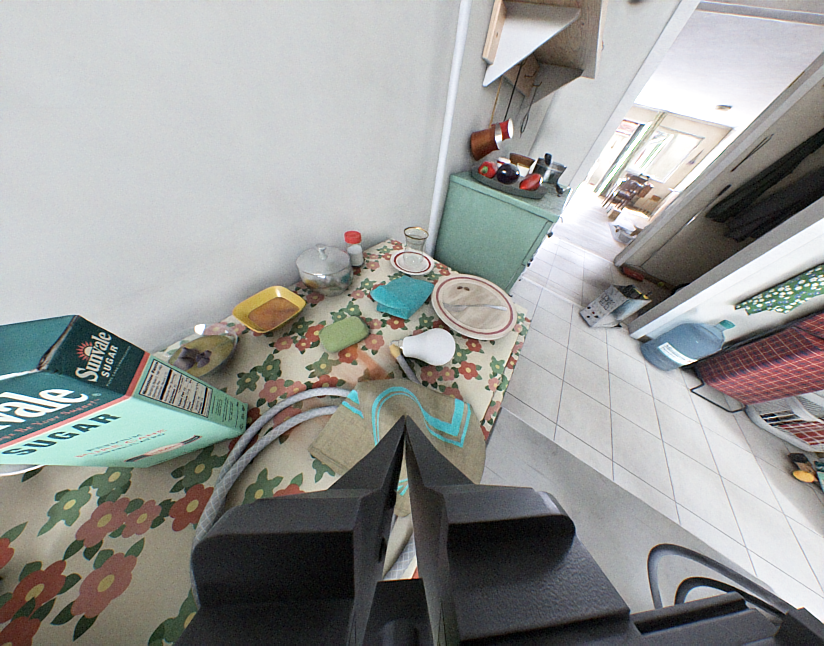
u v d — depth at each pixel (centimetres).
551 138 124.8
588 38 47.7
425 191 59.1
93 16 12.7
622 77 96.1
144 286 21.8
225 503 17.5
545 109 113.4
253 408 23.0
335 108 28.4
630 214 586.1
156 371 13.3
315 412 23.2
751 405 131.8
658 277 252.8
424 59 35.4
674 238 223.8
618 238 370.5
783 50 207.8
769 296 105.9
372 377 28.5
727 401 137.2
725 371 122.8
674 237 223.3
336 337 29.1
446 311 37.2
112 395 10.6
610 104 103.4
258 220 28.1
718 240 204.9
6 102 11.9
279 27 19.8
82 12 12.4
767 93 295.6
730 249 203.5
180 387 14.8
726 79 296.3
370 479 5.8
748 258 108.6
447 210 73.4
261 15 18.5
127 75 14.8
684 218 210.3
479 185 61.5
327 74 25.4
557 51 59.7
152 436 14.4
